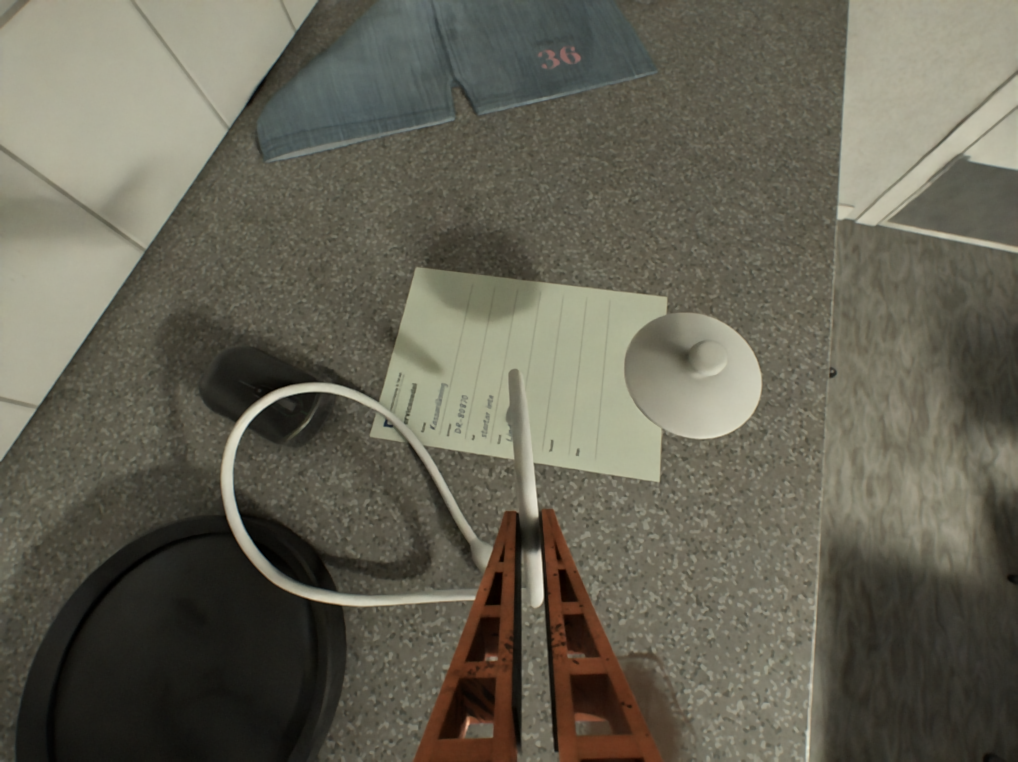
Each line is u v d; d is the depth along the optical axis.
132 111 0.323
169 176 0.362
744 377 0.228
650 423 0.294
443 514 0.279
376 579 0.267
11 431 0.302
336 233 0.359
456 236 0.354
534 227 0.354
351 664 0.252
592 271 0.338
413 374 0.313
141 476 0.295
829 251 0.336
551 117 0.396
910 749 0.945
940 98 1.043
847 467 1.154
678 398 0.224
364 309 0.333
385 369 0.315
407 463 0.291
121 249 0.341
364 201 0.370
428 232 0.356
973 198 1.231
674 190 0.362
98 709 0.235
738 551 0.265
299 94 0.393
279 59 0.437
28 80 0.264
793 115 0.386
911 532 1.094
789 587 0.257
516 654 0.089
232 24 0.380
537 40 0.429
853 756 0.944
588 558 0.267
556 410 0.300
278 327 0.331
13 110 0.261
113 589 0.256
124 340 0.331
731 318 0.320
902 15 0.924
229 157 0.393
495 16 0.444
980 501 1.114
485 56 0.422
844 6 0.434
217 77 0.380
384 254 0.350
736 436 0.289
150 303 0.342
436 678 0.248
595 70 0.411
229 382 0.278
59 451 0.303
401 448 0.295
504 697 0.080
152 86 0.331
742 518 0.272
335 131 0.393
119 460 0.299
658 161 0.373
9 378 0.293
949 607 1.035
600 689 0.084
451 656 0.251
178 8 0.334
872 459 1.159
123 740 0.230
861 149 1.208
